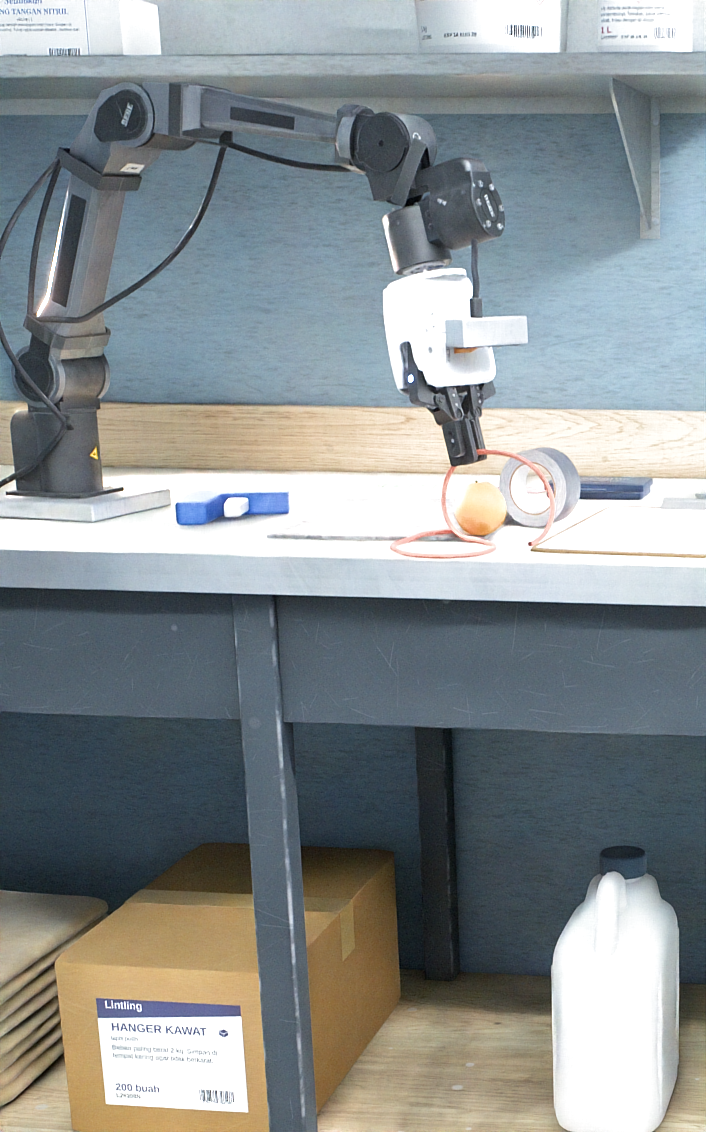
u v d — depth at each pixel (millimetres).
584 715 1792
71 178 1892
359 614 1790
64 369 1954
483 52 2017
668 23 2016
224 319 2374
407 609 1783
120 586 1778
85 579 1781
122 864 2613
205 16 2270
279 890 1873
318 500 2035
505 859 2542
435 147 1796
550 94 2208
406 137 1747
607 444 2344
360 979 2288
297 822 1884
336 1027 2202
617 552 1760
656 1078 2088
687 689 1772
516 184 2283
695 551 1760
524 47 2026
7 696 1858
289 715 1828
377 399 2380
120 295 1961
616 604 1757
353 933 2252
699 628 1754
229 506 1951
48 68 2018
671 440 2333
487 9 2001
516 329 1793
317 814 2556
